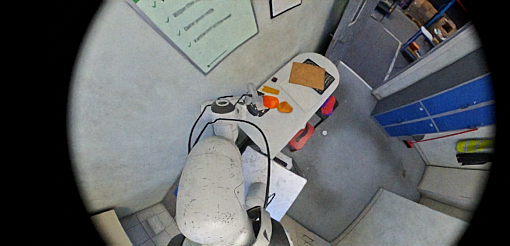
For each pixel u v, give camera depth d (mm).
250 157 724
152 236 349
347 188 1478
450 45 353
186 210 79
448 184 753
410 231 551
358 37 2069
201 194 97
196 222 74
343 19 585
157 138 358
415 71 877
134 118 223
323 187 1499
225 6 240
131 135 234
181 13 168
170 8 138
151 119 290
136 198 350
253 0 287
